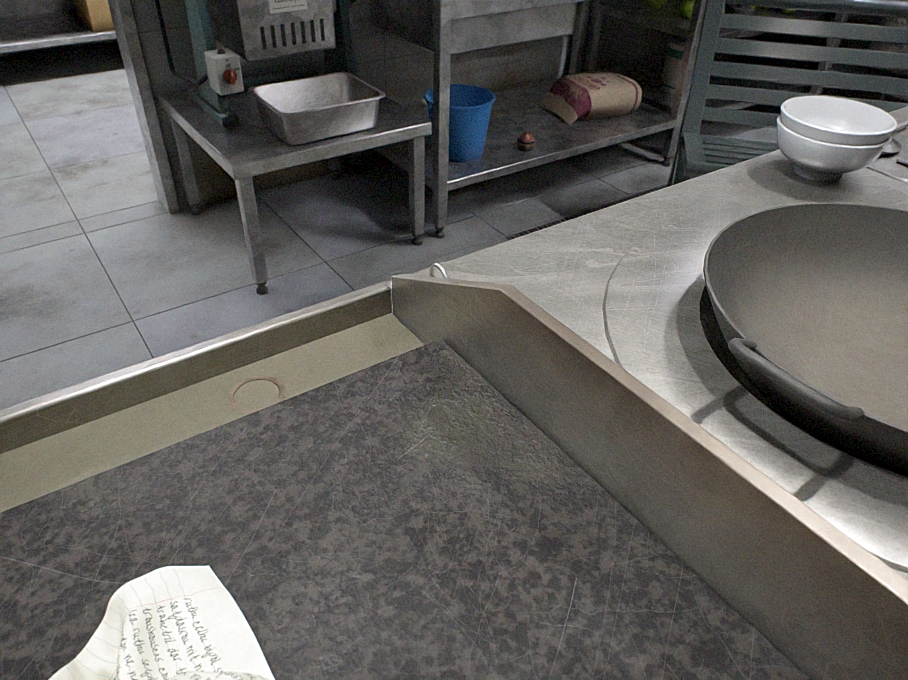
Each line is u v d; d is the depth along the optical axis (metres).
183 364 0.488
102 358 1.854
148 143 2.377
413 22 2.154
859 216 0.665
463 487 0.405
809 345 0.635
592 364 0.380
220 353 0.501
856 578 0.283
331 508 0.391
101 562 0.360
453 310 0.490
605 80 2.783
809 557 0.300
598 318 0.582
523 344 0.430
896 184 0.803
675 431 0.343
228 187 2.570
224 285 2.140
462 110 2.272
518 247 0.672
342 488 0.403
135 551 0.366
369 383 0.474
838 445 0.531
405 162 2.404
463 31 2.085
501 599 0.349
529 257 0.658
